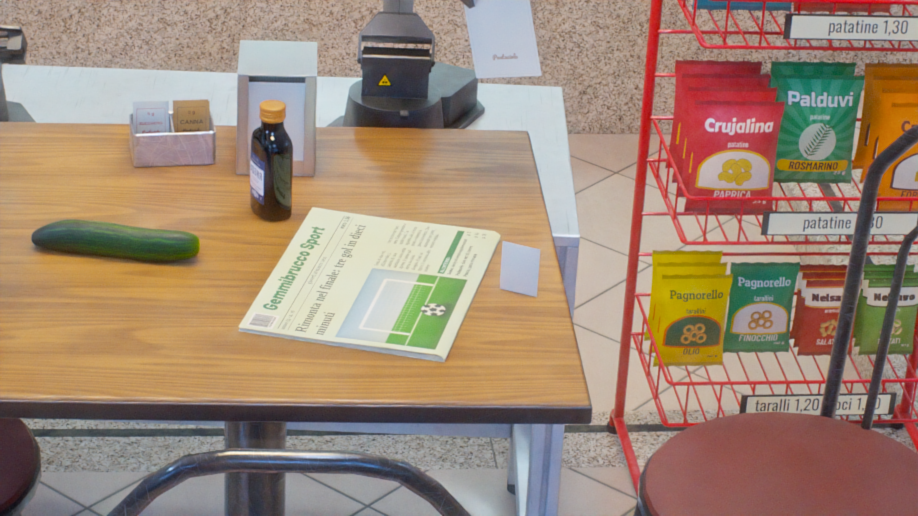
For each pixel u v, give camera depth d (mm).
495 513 3682
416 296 2705
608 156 5223
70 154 3013
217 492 3694
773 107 3444
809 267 3750
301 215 2890
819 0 3275
